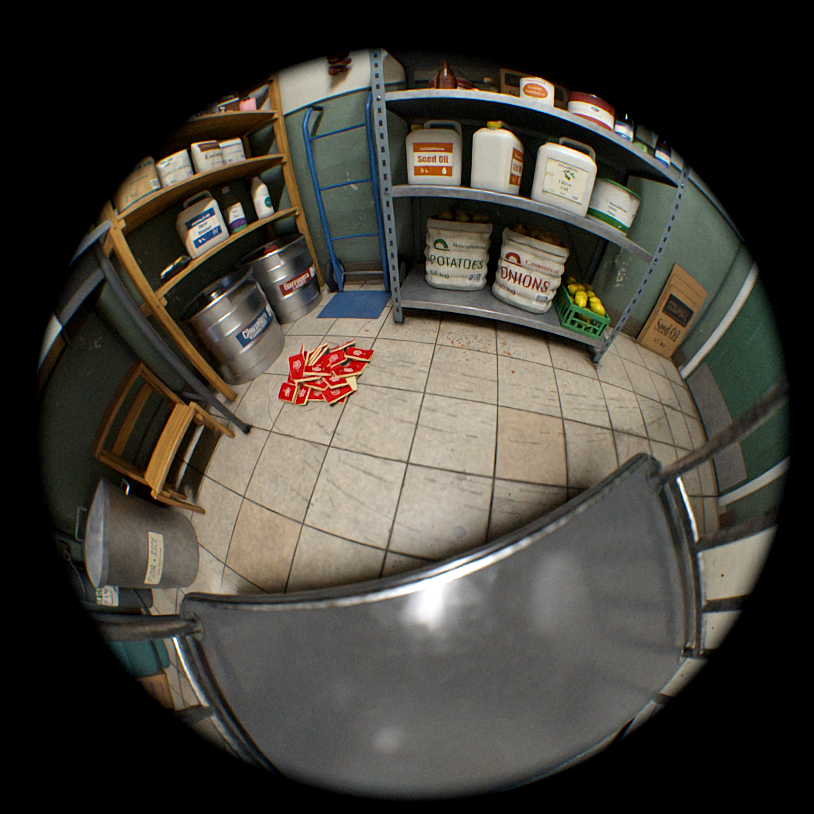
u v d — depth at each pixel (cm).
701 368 61.4
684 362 77.4
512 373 79.1
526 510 55.6
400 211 80.0
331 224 88.3
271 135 31.1
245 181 50.3
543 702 12.0
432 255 75.7
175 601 35.3
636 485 28.6
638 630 14.5
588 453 62.3
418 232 88.5
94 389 23.1
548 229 69.4
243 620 20.2
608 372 80.0
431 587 24.8
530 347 86.3
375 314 98.4
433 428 69.1
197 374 77.0
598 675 12.1
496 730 10.1
